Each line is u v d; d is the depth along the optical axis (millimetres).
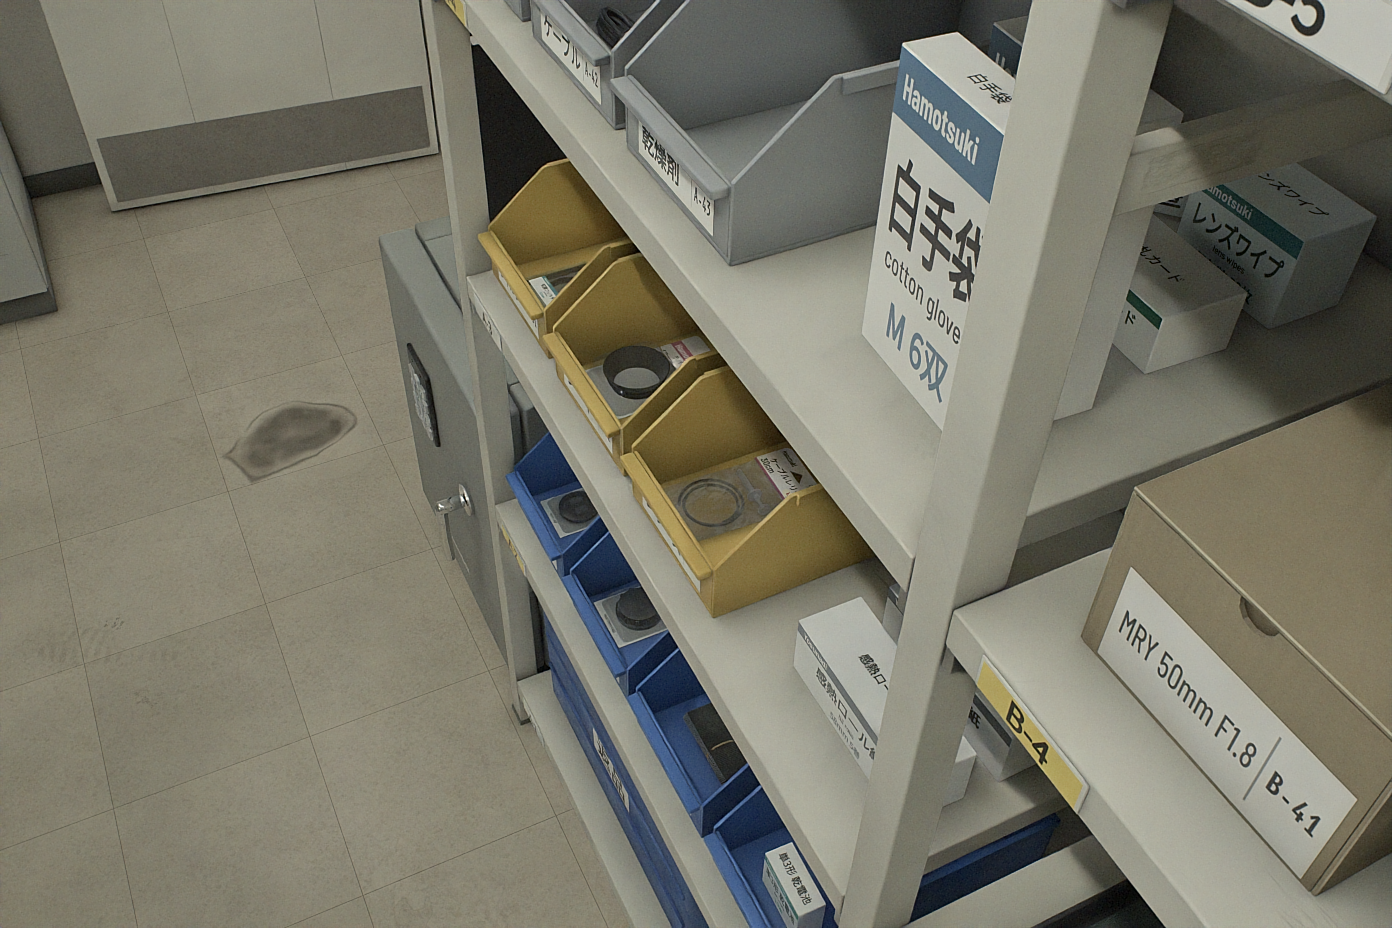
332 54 3078
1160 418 794
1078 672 658
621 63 980
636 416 1235
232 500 2484
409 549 2406
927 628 718
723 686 1109
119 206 3135
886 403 799
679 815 1447
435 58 1332
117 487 2501
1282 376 825
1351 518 585
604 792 1911
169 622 2275
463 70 1343
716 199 855
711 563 1125
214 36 2950
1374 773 518
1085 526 1250
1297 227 819
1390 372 830
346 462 2562
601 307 1352
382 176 3284
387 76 3164
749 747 1072
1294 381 821
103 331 2831
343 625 2278
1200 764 616
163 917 1894
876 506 737
